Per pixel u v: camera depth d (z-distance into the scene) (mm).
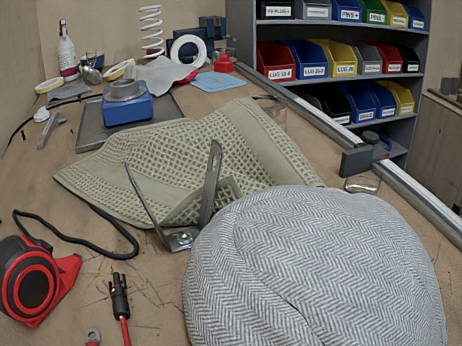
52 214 402
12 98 716
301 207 248
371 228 222
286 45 1286
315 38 1485
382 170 459
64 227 380
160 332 261
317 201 254
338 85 1631
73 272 301
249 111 488
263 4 1036
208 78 908
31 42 918
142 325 267
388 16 1268
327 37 1506
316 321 171
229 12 1232
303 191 275
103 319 268
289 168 403
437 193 1735
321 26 1462
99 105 761
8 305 208
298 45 1427
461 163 1503
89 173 477
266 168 426
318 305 175
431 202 385
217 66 950
